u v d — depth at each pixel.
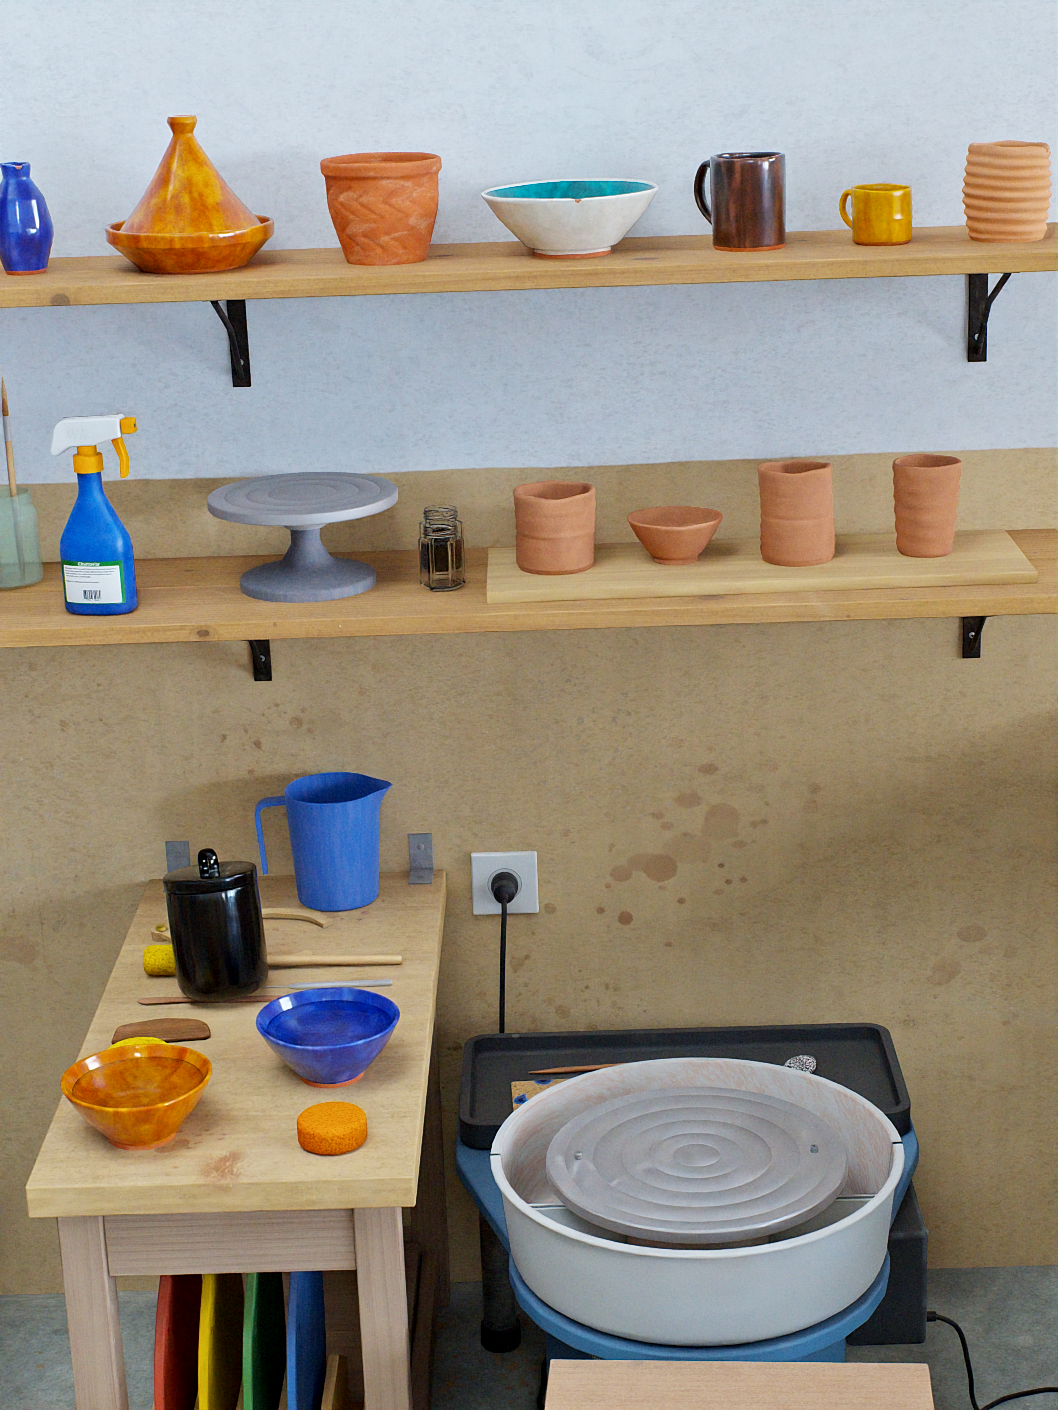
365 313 2.969
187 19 2.866
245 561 3.030
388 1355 2.522
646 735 3.131
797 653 3.097
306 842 3.037
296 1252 2.495
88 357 2.988
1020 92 2.886
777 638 3.091
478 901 3.192
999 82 2.883
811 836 3.171
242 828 3.173
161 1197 2.434
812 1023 3.252
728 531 3.049
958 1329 2.854
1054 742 3.131
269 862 3.187
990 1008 3.244
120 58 2.880
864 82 2.883
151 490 3.037
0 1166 3.323
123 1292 3.378
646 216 2.932
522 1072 3.082
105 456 3.025
